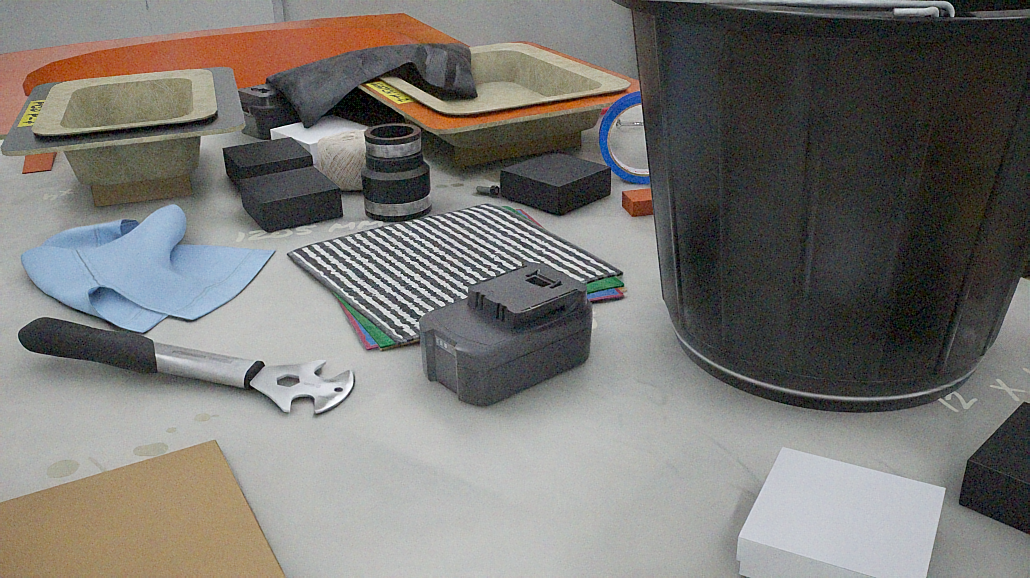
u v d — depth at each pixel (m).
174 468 0.588
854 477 0.539
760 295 0.616
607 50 3.730
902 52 0.505
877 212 0.557
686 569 0.515
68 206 1.041
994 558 0.516
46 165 1.161
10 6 2.844
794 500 0.523
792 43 0.523
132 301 0.809
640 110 1.321
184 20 3.048
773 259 0.597
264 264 0.889
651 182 0.693
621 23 3.709
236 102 1.060
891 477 0.538
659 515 0.556
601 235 0.930
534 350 0.670
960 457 0.597
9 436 0.645
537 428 0.639
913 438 0.617
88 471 0.607
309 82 1.205
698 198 0.618
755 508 0.518
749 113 0.559
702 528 0.545
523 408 0.661
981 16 0.480
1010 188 0.560
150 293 0.812
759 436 0.624
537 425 0.642
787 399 0.652
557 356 0.688
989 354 0.709
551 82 1.240
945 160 0.537
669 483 0.582
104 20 2.958
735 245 0.610
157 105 1.165
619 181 1.066
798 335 0.615
